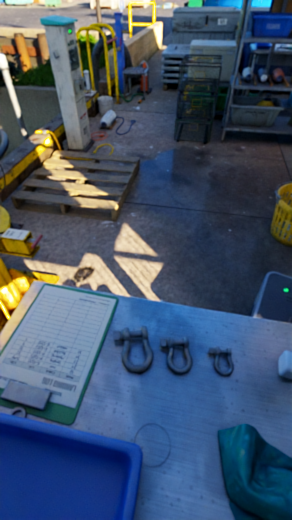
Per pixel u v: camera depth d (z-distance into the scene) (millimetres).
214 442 511
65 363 614
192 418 539
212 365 613
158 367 611
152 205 2579
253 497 405
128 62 4933
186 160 3211
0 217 1411
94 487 464
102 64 7001
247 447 457
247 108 3282
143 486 467
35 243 1271
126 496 422
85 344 646
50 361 617
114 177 2669
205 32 5508
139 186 2811
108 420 538
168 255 2098
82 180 2712
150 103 4730
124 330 637
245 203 2580
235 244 2179
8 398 553
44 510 444
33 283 785
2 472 479
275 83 3111
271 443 509
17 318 704
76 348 639
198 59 3404
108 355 632
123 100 4864
